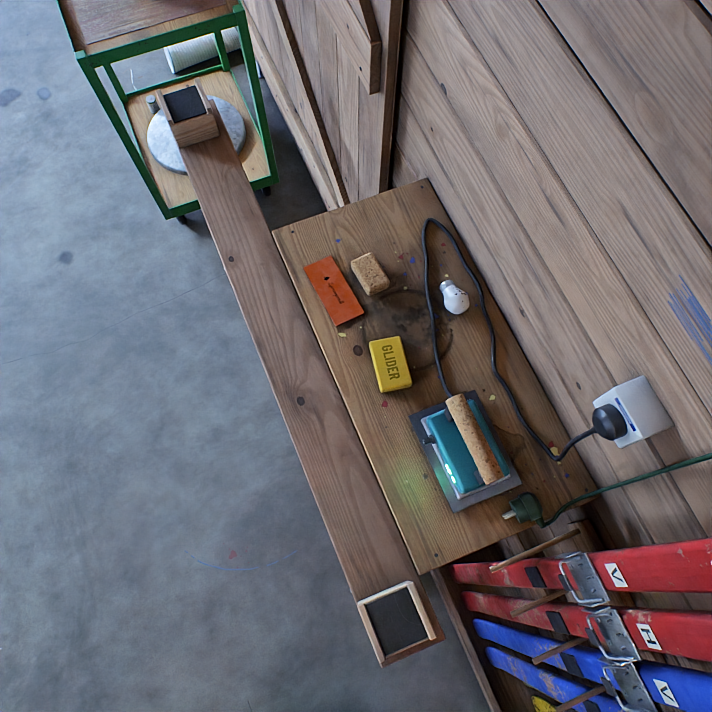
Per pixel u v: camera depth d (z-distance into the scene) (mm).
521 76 738
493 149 877
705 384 631
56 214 2181
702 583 622
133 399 1949
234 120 2088
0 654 1699
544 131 736
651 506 835
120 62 2418
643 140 582
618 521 953
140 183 2226
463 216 1081
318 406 1042
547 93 700
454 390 1029
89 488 1854
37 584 1761
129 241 2144
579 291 800
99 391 1958
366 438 1001
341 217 1143
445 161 1062
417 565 934
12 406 1941
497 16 738
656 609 750
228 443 1901
